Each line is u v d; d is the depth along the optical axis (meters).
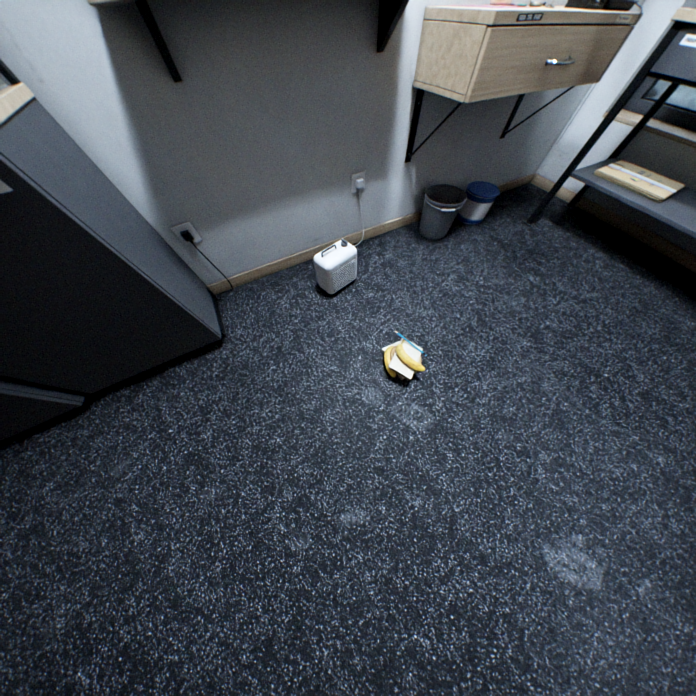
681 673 0.471
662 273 1.145
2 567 0.614
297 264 1.250
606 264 1.188
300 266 1.241
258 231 0.996
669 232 1.168
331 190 1.000
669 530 0.612
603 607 0.542
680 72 0.696
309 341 0.989
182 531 0.658
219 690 0.496
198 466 0.748
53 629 0.549
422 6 0.634
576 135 1.325
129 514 0.682
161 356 0.849
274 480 0.722
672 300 1.049
